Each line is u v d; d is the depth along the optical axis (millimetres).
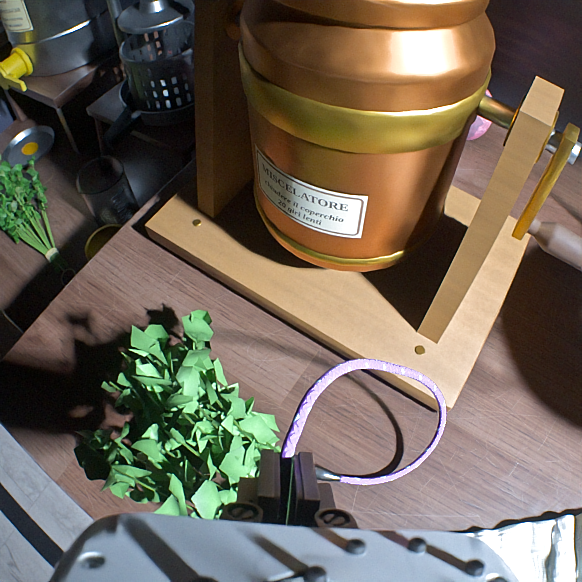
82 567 73
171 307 393
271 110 238
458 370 336
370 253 317
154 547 84
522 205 451
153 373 253
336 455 331
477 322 355
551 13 382
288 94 222
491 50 214
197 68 307
